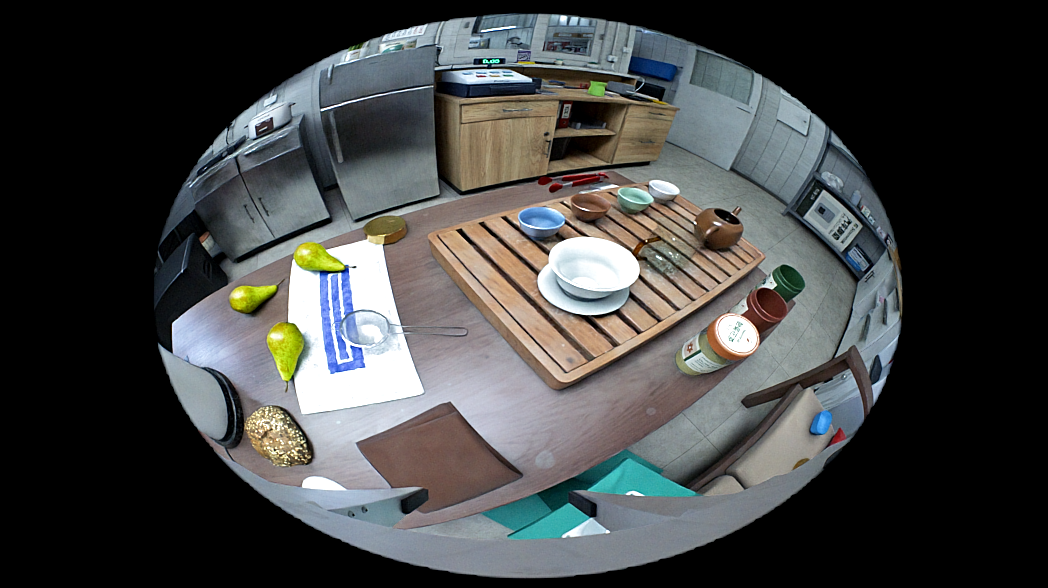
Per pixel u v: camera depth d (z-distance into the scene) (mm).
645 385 376
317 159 1453
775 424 594
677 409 354
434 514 238
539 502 728
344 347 372
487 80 1009
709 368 343
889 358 475
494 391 360
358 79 704
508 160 1559
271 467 225
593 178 662
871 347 700
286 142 856
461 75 1000
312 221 1368
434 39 886
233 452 210
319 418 303
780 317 367
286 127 806
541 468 297
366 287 439
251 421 244
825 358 1142
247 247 1198
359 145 1076
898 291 561
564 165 1891
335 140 934
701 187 2118
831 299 1456
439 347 392
